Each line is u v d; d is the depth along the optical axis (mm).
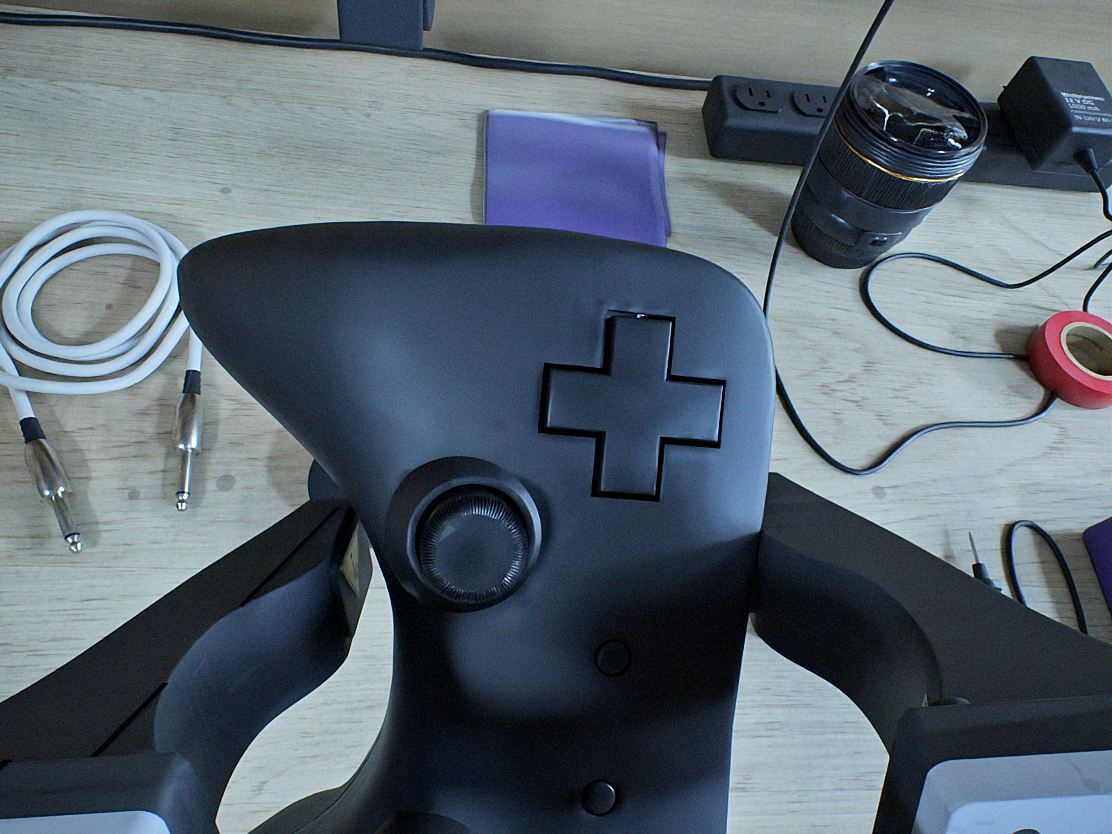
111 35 503
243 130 474
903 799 70
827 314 461
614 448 110
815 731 332
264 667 110
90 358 374
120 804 64
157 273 410
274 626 110
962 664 86
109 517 338
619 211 470
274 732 303
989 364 458
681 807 114
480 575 100
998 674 85
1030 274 505
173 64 497
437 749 112
